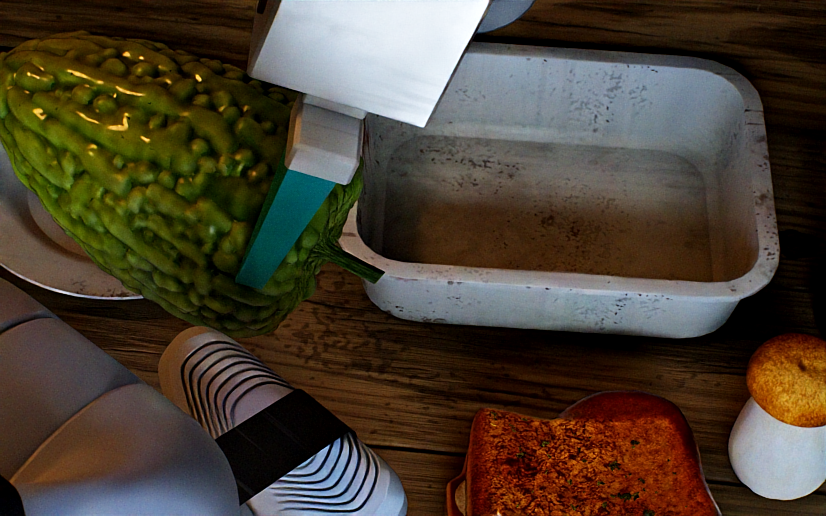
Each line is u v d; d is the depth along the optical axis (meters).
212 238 0.655
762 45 1.093
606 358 1.017
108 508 0.376
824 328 1.028
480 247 1.059
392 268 0.973
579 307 0.999
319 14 0.554
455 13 0.551
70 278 1.011
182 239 0.657
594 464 0.911
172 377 0.585
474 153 1.108
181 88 0.666
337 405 0.986
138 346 1.005
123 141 0.658
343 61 0.567
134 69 0.674
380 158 1.098
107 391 0.406
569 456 0.912
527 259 1.055
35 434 0.391
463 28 0.556
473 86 1.100
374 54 0.565
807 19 1.075
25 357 0.403
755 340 1.031
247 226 0.653
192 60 0.687
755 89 1.078
